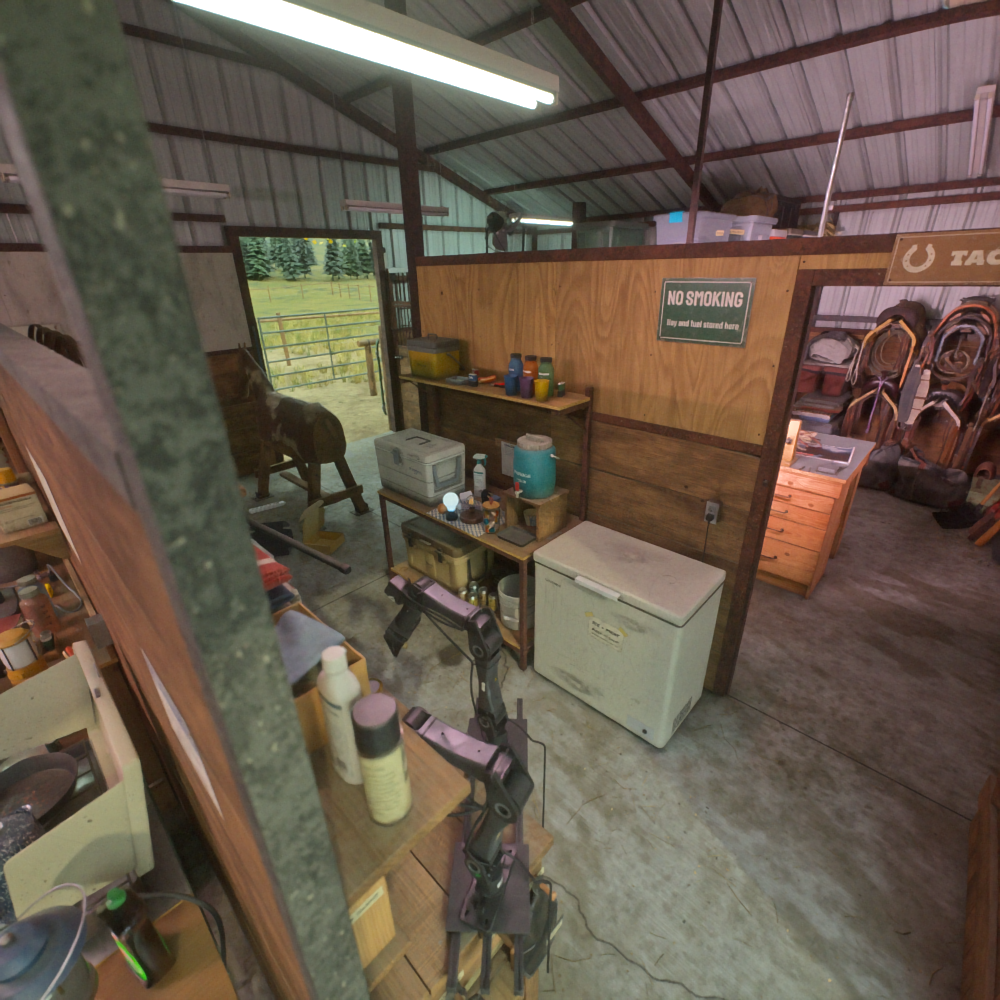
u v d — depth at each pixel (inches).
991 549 161.76
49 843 41.11
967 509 182.01
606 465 113.55
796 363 81.79
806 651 123.73
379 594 149.94
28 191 11.40
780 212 206.94
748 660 121.43
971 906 71.72
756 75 166.16
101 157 10.97
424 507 130.22
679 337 92.83
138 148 11.36
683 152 218.03
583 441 113.69
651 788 92.28
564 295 107.09
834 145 192.46
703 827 85.64
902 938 71.16
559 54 174.05
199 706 20.87
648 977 67.85
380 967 38.10
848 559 161.37
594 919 73.95
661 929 72.67
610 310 100.84
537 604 109.71
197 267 203.58
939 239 65.00
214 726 19.48
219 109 196.86
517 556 107.76
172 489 13.77
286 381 448.48
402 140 124.77
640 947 70.82
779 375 83.26
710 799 90.09
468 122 229.36
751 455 90.93
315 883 22.14
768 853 81.65
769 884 77.61
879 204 215.98
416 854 50.62
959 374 215.59
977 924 64.88
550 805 89.83
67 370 27.58
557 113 207.75
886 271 69.84
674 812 88.11
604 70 167.52
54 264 12.04
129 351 12.24
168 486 13.67
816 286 76.71
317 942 23.32
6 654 68.47
